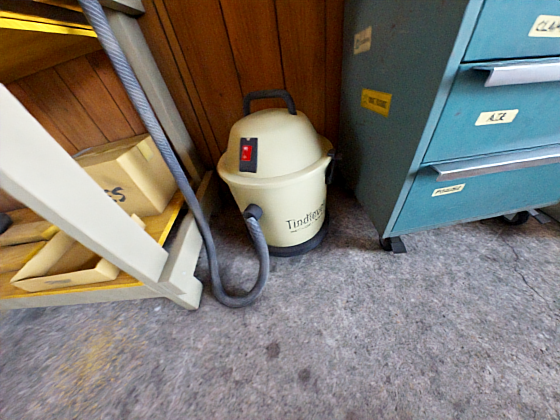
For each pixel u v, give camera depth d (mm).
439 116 279
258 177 409
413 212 449
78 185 269
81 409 386
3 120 185
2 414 380
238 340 480
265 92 407
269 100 649
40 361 477
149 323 541
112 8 360
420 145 313
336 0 466
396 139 374
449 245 593
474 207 462
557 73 207
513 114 279
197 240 575
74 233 269
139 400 395
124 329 533
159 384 418
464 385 338
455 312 444
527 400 299
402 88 322
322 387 381
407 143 342
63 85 527
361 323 469
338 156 445
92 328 544
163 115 557
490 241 574
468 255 553
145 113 367
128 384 422
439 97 255
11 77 424
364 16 384
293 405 364
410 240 635
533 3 178
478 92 252
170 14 453
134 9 397
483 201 447
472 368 355
